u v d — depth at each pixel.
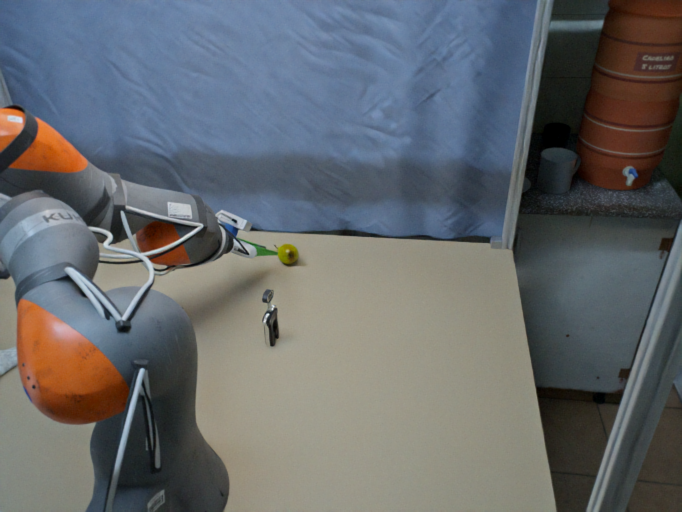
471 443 1.214
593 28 2.011
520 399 1.303
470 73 1.539
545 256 1.926
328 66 1.580
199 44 1.596
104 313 0.864
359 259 1.741
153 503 0.982
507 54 1.516
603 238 1.865
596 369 2.154
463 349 1.431
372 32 1.535
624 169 1.800
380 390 1.333
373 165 1.732
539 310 2.044
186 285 1.663
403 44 1.524
